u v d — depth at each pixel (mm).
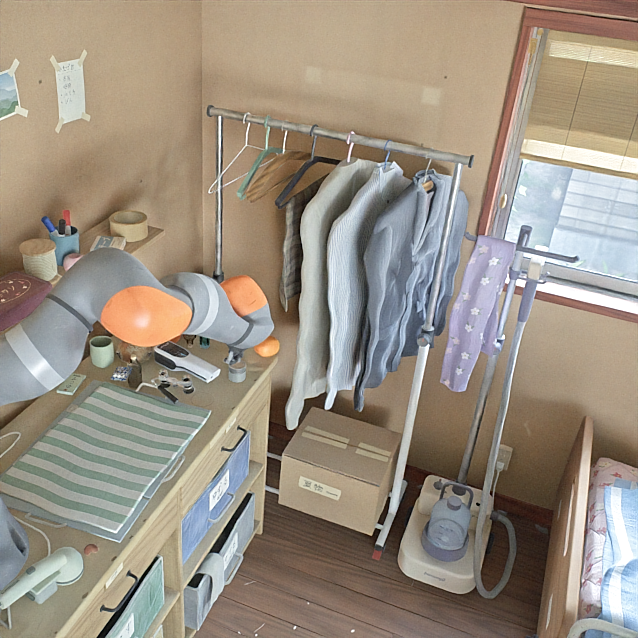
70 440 1829
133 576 1633
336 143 2360
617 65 1968
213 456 1963
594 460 2584
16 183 1725
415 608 2425
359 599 2438
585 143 2108
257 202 2577
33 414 1914
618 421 2474
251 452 2445
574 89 2035
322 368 2369
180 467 1789
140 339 1357
